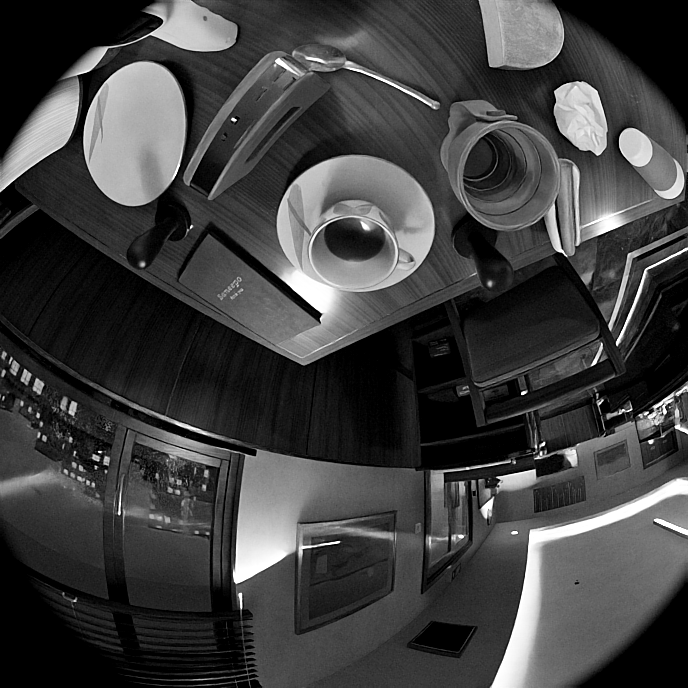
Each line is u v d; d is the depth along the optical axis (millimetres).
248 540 615
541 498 3255
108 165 93
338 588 745
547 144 68
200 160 93
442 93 97
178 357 675
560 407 3579
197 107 91
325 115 126
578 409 3495
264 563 604
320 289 319
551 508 2964
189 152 132
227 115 70
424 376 1534
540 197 112
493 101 90
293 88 64
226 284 291
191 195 177
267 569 596
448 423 1544
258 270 283
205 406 707
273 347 460
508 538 2500
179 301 726
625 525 1001
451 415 1556
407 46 61
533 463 1009
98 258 438
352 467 1185
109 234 182
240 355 895
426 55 66
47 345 249
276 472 844
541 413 3843
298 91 70
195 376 711
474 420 1418
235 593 449
